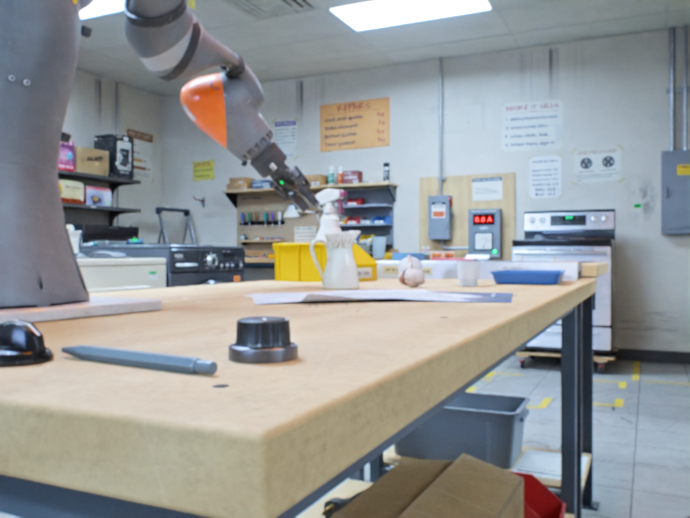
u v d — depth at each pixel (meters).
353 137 6.797
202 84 1.364
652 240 5.623
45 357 0.420
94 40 5.824
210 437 0.263
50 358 0.425
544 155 5.996
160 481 0.274
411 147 6.536
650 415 3.752
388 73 6.632
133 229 6.850
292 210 6.668
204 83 1.365
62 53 0.747
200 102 1.361
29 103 0.721
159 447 0.274
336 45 5.988
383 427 0.367
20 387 0.343
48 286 0.718
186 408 0.295
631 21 5.382
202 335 0.564
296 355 0.433
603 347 5.018
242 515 0.256
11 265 0.692
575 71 5.875
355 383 0.352
